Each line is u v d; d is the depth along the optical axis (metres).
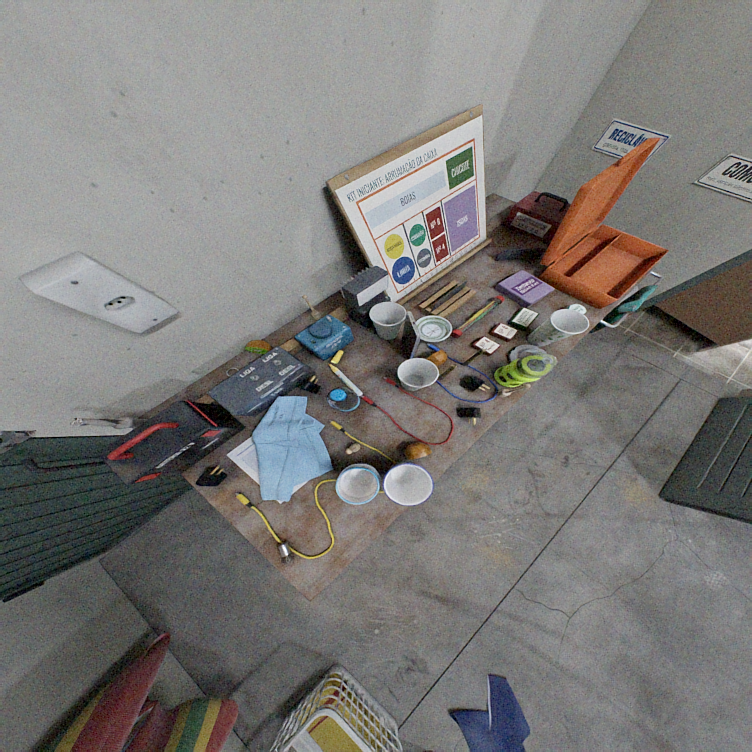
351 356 0.592
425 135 0.443
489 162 0.687
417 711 0.935
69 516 0.720
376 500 0.476
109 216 0.275
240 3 0.224
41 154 0.217
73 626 0.897
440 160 0.488
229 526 1.166
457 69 0.410
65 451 0.520
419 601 1.058
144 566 1.109
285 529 0.459
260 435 0.498
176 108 0.247
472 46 0.397
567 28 0.497
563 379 1.434
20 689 0.724
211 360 0.570
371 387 0.562
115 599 1.037
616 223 1.008
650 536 1.141
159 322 0.376
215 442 0.481
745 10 0.551
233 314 0.506
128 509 0.947
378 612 1.045
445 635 1.016
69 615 0.915
